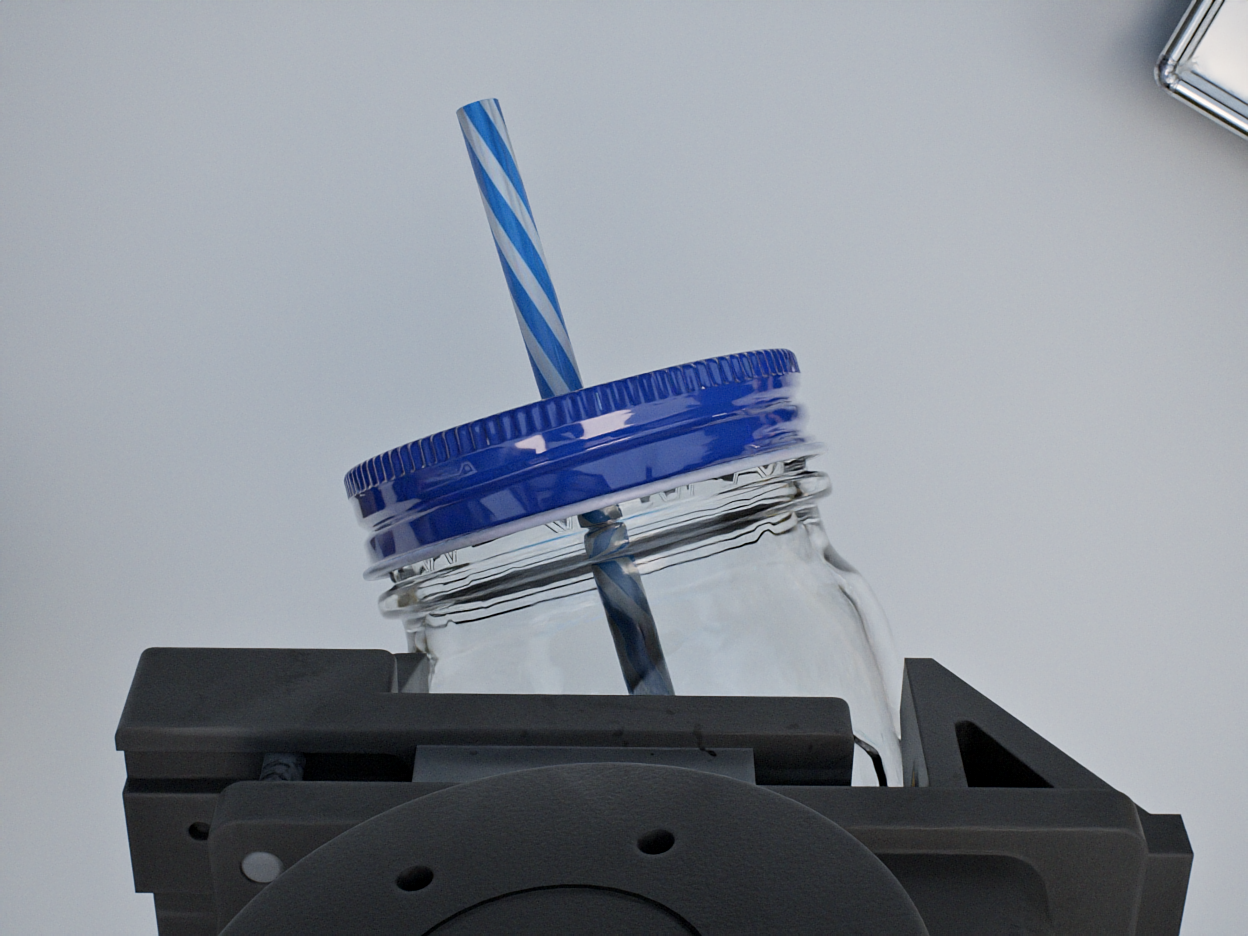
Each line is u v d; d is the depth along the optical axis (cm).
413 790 25.4
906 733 32.1
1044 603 51.6
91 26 49.7
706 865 17.1
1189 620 51.7
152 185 50.2
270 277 50.5
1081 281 50.6
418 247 50.4
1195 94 47.5
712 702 26.9
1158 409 51.0
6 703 51.8
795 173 50.3
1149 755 52.1
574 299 50.6
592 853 17.4
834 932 16.3
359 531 51.3
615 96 50.0
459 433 31.5
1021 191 50.4
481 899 17.1
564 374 34.5
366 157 50.2
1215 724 52.0
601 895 17.0
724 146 50.2
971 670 51.8
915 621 51.7
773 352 33.2
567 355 34.6
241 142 50.1
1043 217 50.4
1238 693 52.0
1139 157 50.3
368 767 27.1
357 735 26.5
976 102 50.1
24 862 52.3
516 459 31.3
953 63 50.0
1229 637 51.8
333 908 17.3
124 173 50.2
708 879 17.0
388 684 27.3
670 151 50.2
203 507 51.2
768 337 50.8
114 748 52.0
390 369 50.8
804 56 49.9
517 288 34.6
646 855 17.3
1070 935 25.8
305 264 50.5
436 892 17.3
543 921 16.8
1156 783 52.2
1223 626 51.7
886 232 50.5
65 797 52.1
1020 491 51.3
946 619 51.7
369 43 49.8
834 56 49.9
